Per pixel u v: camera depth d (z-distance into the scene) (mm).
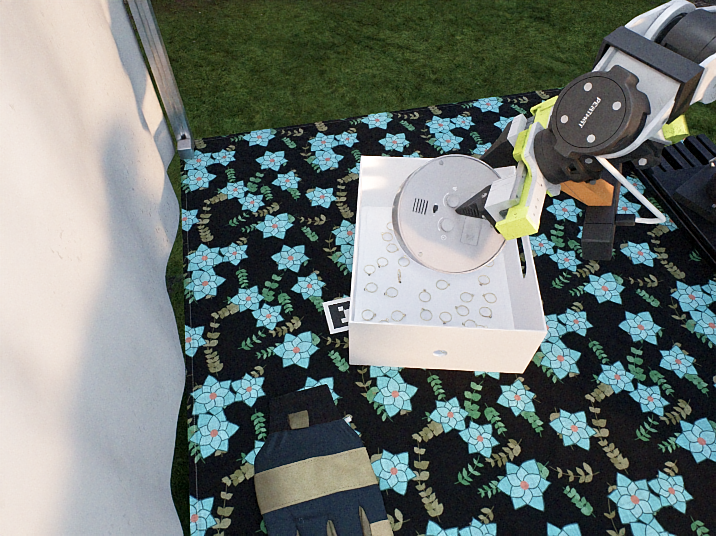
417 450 672
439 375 736
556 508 629
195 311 802
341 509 604
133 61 844
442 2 2928
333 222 915
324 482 619
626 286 829
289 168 1000
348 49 2631
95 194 522
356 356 724
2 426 298
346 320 791
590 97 393
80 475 381
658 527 616
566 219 917
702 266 853
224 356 755
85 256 467
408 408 706
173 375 684
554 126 415
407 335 668
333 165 1005
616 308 803
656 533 612
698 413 701
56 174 426
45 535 325
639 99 382
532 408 706
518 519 621
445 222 564
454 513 626
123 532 440
